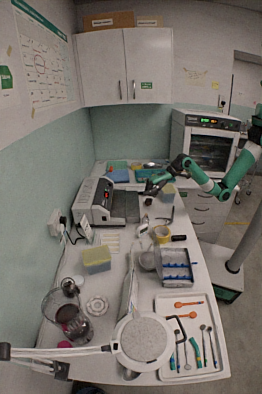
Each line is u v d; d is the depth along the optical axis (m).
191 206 1.471
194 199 1.419
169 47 0.851
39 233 0.684
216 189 0.889
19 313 0.515
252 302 1.333
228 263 1.346
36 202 0.657
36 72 0.548
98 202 0.985
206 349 0.499
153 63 0.957
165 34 0.788
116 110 1.504
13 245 0.512
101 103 1.217
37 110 0.612
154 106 1.431
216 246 1.559
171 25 0.886
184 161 0.777
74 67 1.005
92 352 0.344
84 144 1.375
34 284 0.630
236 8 0.636
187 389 0.938
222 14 0.709
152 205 1.169
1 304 0.433
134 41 0.859
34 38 0.469
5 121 0.436
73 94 1.034
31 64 0.501
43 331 0.620
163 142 1.664
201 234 1.678
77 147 1.183
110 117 1.558
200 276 0.736
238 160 0.811
